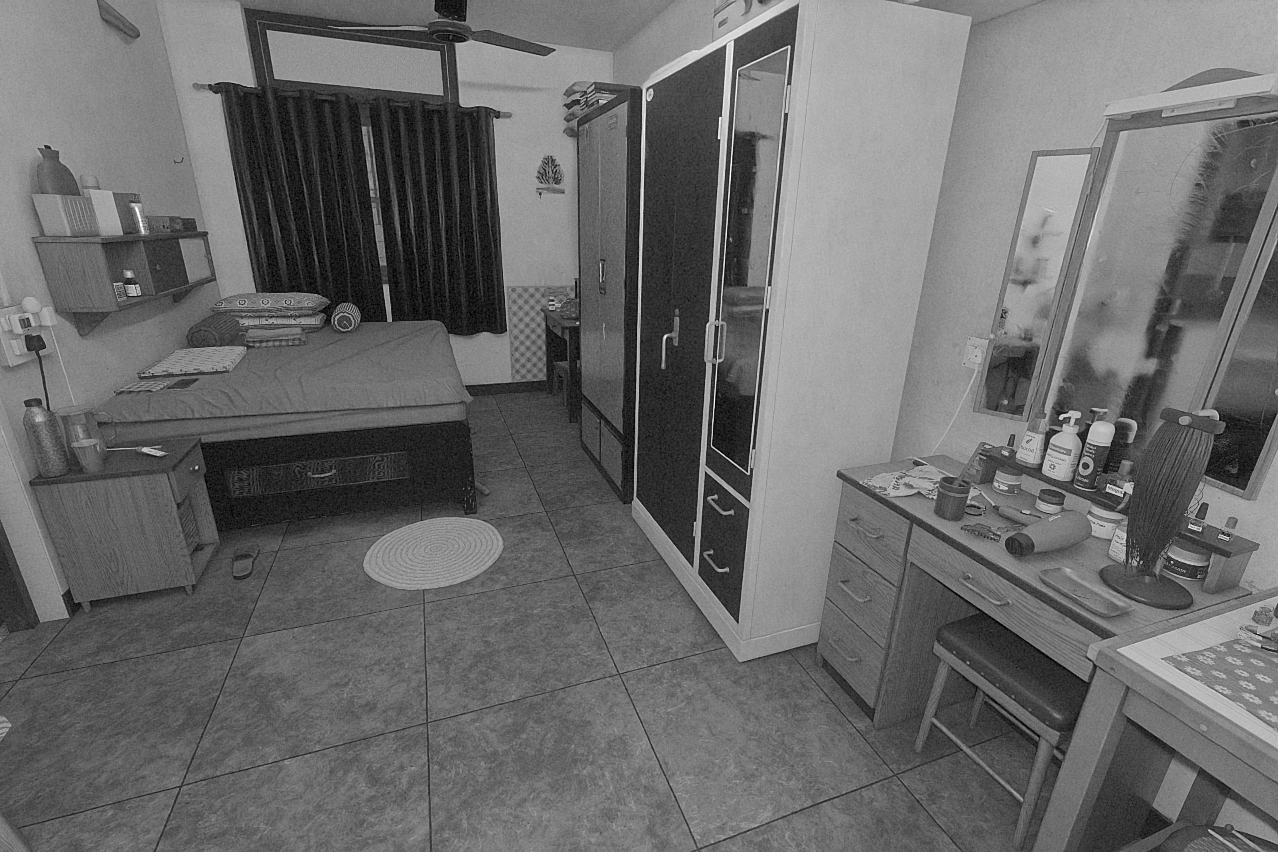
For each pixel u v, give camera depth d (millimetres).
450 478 2867
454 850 1389
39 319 2055
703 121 1883
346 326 3857
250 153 3817
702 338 2037
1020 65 1570
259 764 1595
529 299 4865
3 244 2009
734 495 1918
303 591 2328
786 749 1679
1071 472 1451
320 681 1882
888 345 1773
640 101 2478
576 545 2708
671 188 2161
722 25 1771
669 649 2060
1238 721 795
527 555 2617
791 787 1566
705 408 2060
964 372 1820
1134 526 1159
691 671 1962
